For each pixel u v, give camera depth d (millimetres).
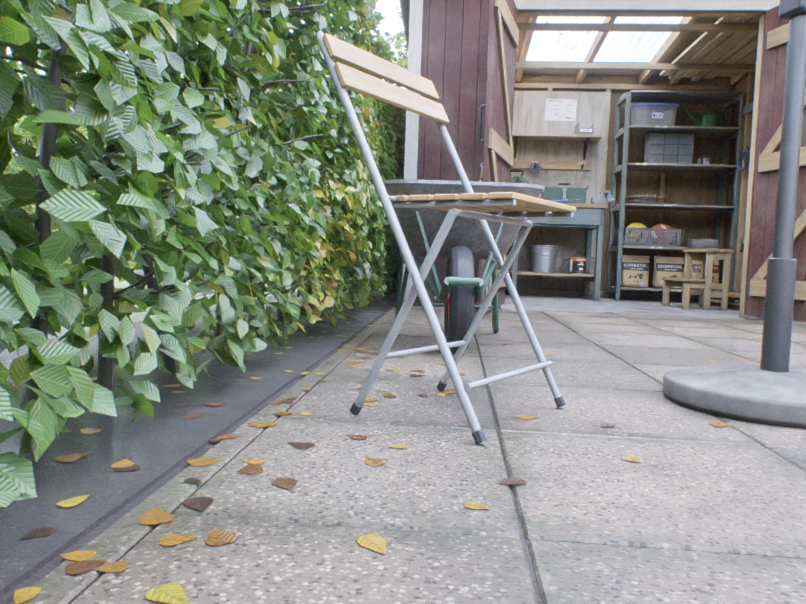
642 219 6544
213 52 1319
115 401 1094
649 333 3263
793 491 989
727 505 920
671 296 6499
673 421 1413
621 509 891
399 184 2319
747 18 4491
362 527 811
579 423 1366
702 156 6271
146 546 731
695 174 6475
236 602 620
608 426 1341
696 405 1515
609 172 6544
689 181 6484
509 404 1525
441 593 650
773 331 1580
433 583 670
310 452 1099
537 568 713
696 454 1168
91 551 709
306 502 876
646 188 6523
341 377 1789
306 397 1523
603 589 670
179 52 1334
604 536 801
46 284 850
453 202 1245
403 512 853
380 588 656
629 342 2850
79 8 770
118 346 981
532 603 637
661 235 6131
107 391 958
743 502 935
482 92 4477
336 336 2664
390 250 4699
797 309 3962
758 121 4337
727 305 5684
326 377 1782
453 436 1229
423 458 1087
